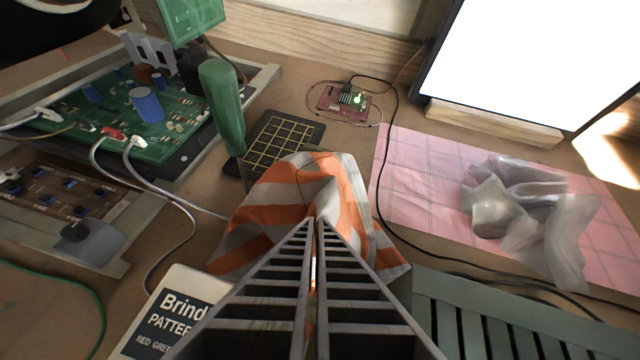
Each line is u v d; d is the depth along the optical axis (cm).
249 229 29.6
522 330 15.9
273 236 25.9
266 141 41.3
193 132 35.0
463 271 30.8
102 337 22.2
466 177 41.7
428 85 50.1
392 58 56.7
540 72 42.8
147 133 33.7
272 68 51.6
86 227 21.3
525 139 49.8
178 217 30.9
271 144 41.0
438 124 51.2
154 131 34.1
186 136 34.3
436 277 17.5
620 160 50.6
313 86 54.2
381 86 58.8
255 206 25.9
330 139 44.1
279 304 7.7
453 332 15.3
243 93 43.7
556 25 37.5
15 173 27.9
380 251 28.1
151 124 35.0
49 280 24.8
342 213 18.4
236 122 21.5
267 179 25.0
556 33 38.2
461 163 43.9
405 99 56.2
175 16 22.4
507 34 40.0
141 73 39.4
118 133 31.2
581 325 16.5
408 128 49.1
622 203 42.3
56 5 26.9
